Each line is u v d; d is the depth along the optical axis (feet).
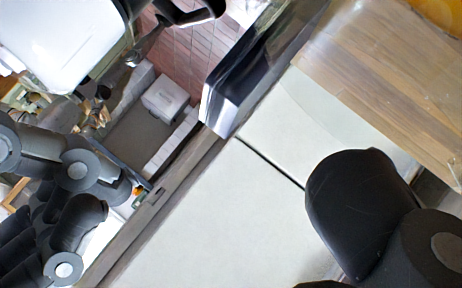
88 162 0.850
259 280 7.076
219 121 1.859
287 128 7.401
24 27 1.310
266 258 7.124
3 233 0.935
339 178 0.370
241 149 7.320
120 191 0.885
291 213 7.231
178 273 7.029
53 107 12.789
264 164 7.308
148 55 17.988
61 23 1.352
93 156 0.850
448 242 0.340
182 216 7.141
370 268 0.351
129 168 17.738
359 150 0.388
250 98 1.695
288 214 7.227
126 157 19.432
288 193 7.269
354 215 0.358
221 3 1.722
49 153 0.827
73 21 1.369
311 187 0.384
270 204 7.233
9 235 0.934
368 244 0.349
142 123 19.649
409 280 0.324
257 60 1.594
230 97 1.581
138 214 9.205
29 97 14.412
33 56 1.347
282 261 7.130
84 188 0.861
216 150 9.503
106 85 13.633
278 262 7.125
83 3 1.368
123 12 1.469
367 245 0.349
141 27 15.942
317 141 7.398
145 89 19.843
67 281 0.821
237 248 7.121
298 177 7.309
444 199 7.768
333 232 0.368
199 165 9.446
